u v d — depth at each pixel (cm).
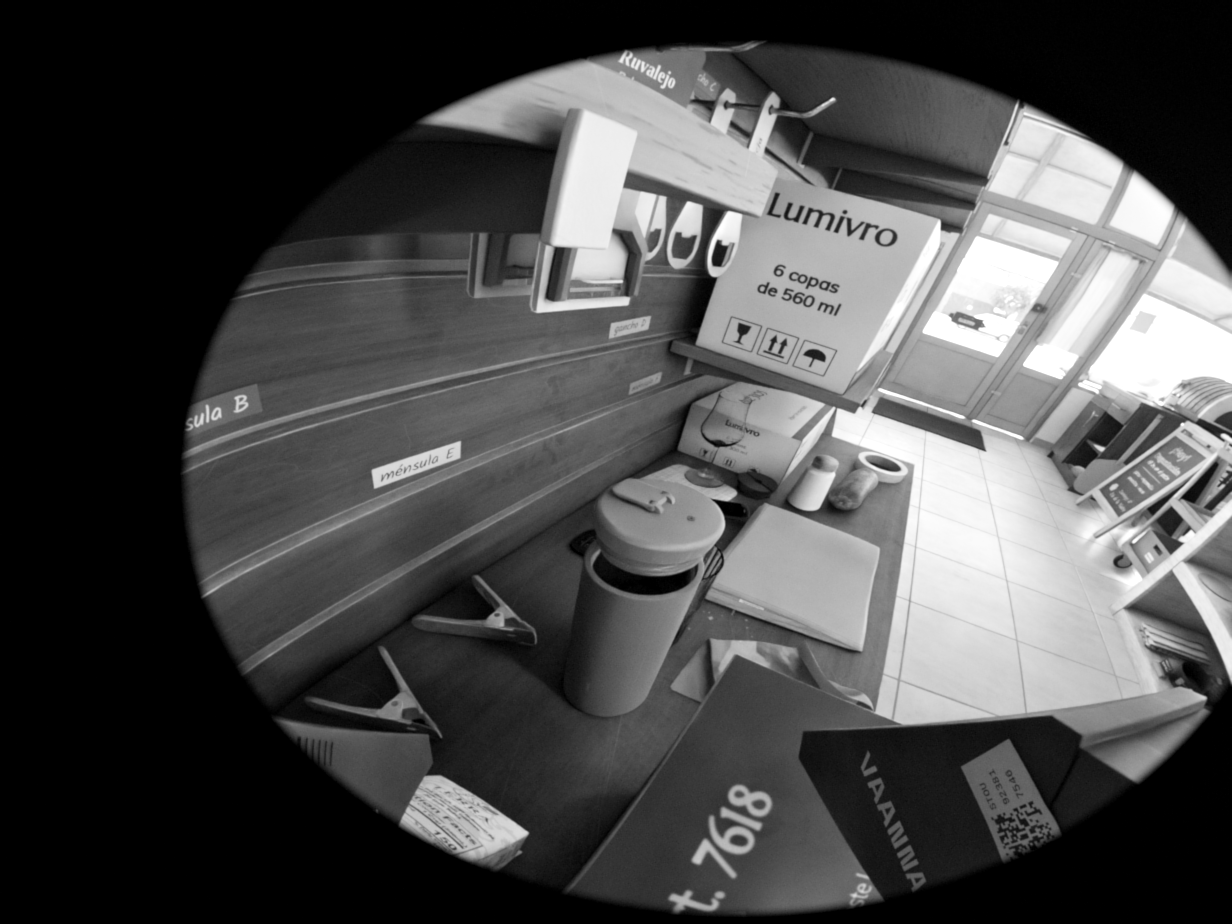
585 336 42.8
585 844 27.4
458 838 15.9
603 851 10.7
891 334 386.6
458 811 19.0
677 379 68.0
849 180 80.5
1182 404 276.0
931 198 77.7
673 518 25.4
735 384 92.0
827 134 58.1
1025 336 358.8
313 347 21.4
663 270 50.9
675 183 9.0
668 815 12.1
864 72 31.7
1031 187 399.6
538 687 37.7
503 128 5.0
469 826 18.1
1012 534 225.3
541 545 53.3
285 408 21.7
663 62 17.5
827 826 12.8
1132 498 242.5
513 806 28.5
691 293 57.1
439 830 15.4
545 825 27.9
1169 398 272.3
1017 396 386.5
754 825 12.4
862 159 59.8
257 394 19.8
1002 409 396.4
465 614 42.2
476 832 17.9
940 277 357.8
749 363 58.1
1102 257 308.4
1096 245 306.7
